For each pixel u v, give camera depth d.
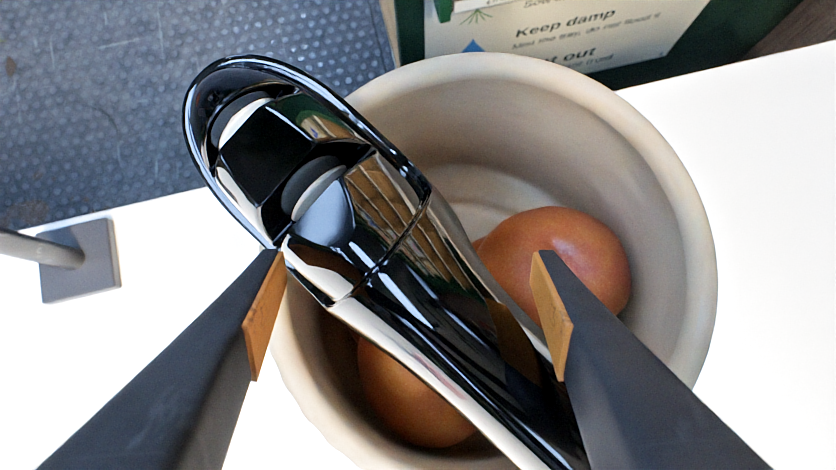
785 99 0.484
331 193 0.116
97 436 0.071
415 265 0.106
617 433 0.076
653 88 0.487
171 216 0.465
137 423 0.073
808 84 0.487
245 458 0.424
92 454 0.068
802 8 1.031
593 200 0.341
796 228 0.460
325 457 0.424
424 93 0.262
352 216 0.111
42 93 1.347
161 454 0.068
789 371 0.436
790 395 0.432
